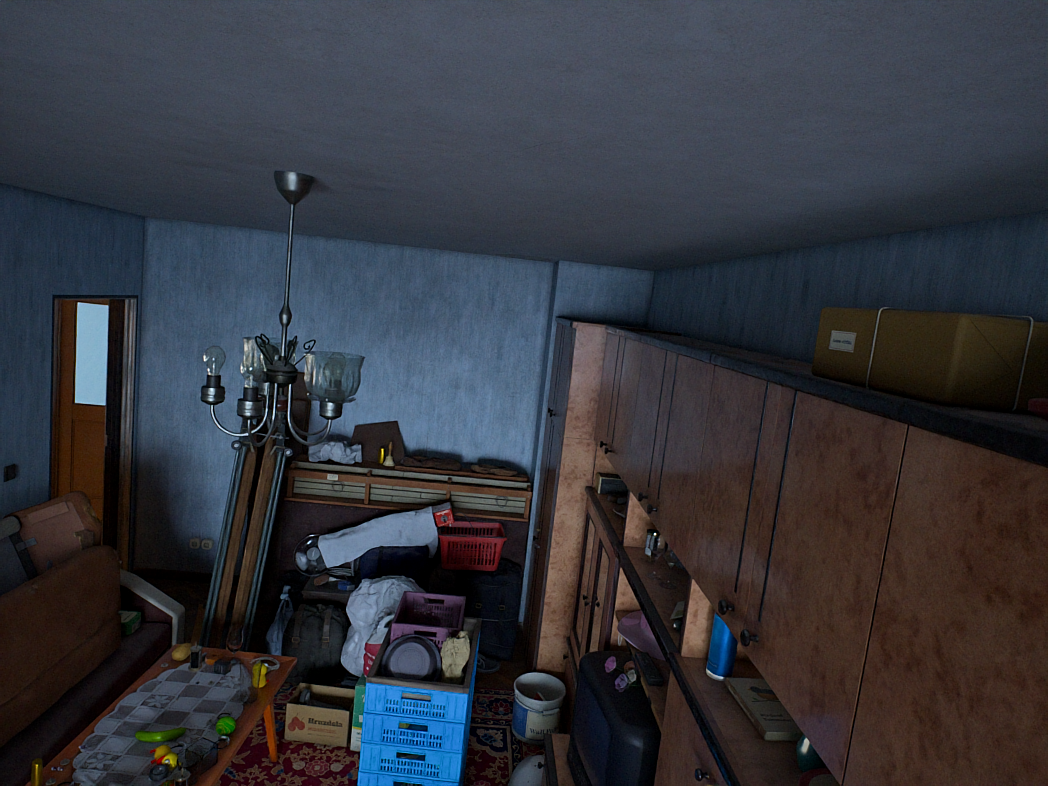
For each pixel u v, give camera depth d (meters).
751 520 1.562
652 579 2.570
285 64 0.949
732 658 1.895
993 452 0.853
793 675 1.297
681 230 2.290
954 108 0.832
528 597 4.626
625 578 2.923
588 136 1.164
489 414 5.045
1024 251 1.394
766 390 1.545
